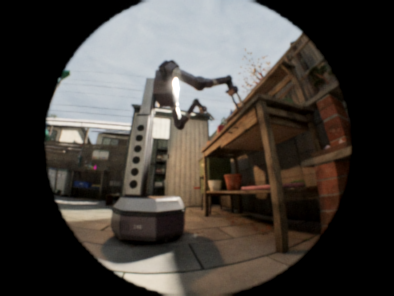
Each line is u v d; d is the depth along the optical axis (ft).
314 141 2.815
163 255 1.882
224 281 1.216
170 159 9.022
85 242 1.888
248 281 1.156
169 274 1.370
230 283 1.165
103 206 7.101
